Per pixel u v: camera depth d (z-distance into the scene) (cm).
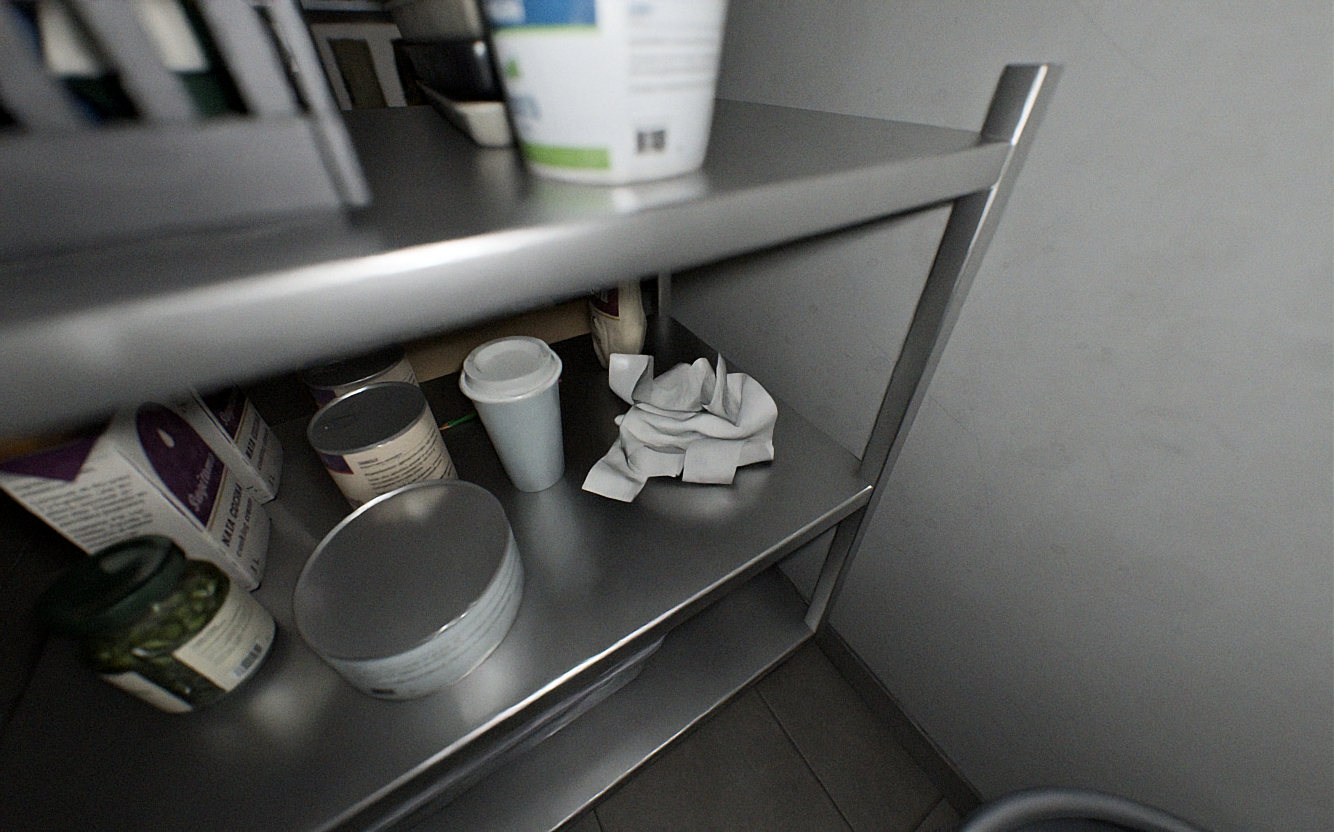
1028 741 51.9
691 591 40.3
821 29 45.8
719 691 63.6
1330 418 26.8
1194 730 37.6
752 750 71.0
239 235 15.7
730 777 68.4
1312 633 30.2
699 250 20.4
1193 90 27.2
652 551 43.5
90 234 13.2
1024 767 53.5
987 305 40.8
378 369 48.6
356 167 15.6
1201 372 30.7
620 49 17.6
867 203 24.8
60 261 13.9
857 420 58.5
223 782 30.1
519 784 55.8
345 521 38.3
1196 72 26.9
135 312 11.8
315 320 14.0
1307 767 32.5
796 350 64.1
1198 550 33.8
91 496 30.8
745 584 76.2
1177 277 30.2
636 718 61.2
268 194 14.8
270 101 13.9
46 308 11.4
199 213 14.2
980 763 59.3
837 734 72.6
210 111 22.0
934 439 49.8
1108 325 34.1
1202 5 26.0
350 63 163.5
